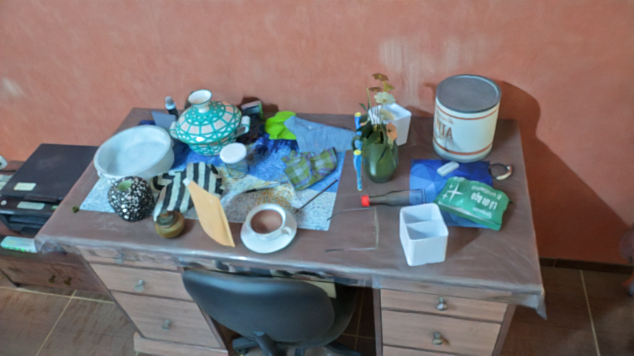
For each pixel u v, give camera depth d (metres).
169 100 1.667
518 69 1.406
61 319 2.114
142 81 1.741
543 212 1.793
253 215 1.290
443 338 1.438
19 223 1.842
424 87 1.515
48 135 2.071
